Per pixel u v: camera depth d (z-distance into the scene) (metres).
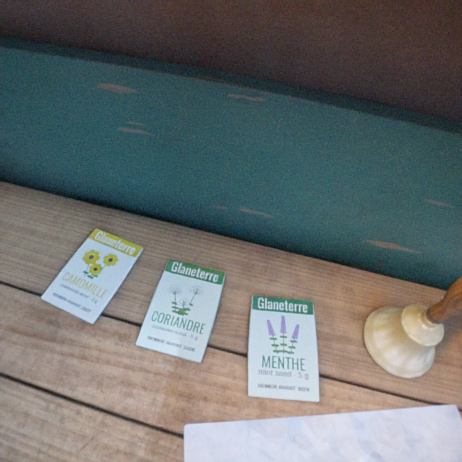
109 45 0.344
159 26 0.316
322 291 0.399
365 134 0.291
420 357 0.331
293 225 0.413
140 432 0.301
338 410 0.321
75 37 0.346
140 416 0.309
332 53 0.295
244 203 0.405
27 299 0.371
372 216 0.366
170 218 0.468
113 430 0.301
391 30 0.268
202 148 0.354
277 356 0.346
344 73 0.306
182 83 0.299
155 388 0.325
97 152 0.399
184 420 0.310
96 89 0.327
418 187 0.319
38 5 0.327
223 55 0.323
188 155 0.367
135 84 0.311
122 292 0.384
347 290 0.402
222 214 0.432
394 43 0.275
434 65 0.279
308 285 0.403
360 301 0.394
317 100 0.282
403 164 0.304
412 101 0.309
